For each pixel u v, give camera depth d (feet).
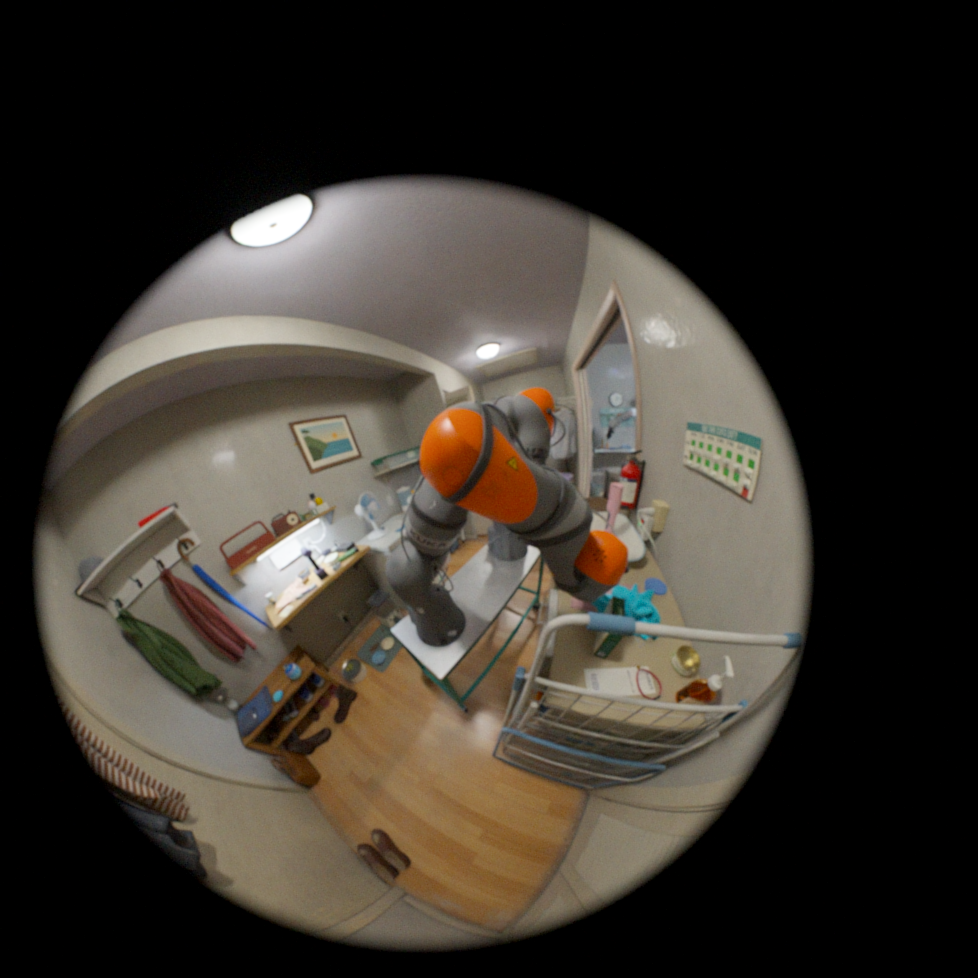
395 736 3.055
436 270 1.139
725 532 0.482
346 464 4.992
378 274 1.077
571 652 1.366
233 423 2.414
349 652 5.354
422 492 1.176
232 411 2.307
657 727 0.541
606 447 6.620
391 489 6.652
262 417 2.871
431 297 1.836
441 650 2.290
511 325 2.947
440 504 1.133
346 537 5.355
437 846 1.197
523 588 4.555
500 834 1.176
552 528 0.826
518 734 1.286
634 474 1.853
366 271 0.964
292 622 4.152
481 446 0.580
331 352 2.306
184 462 1.844
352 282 1.116
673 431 0.912
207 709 1.971
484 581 3.103
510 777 1.919
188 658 2.061
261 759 2.067
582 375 4.097
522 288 1.457
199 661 2.268
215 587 2.576
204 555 2.461
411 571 1.728
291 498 3.883
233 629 2.700
